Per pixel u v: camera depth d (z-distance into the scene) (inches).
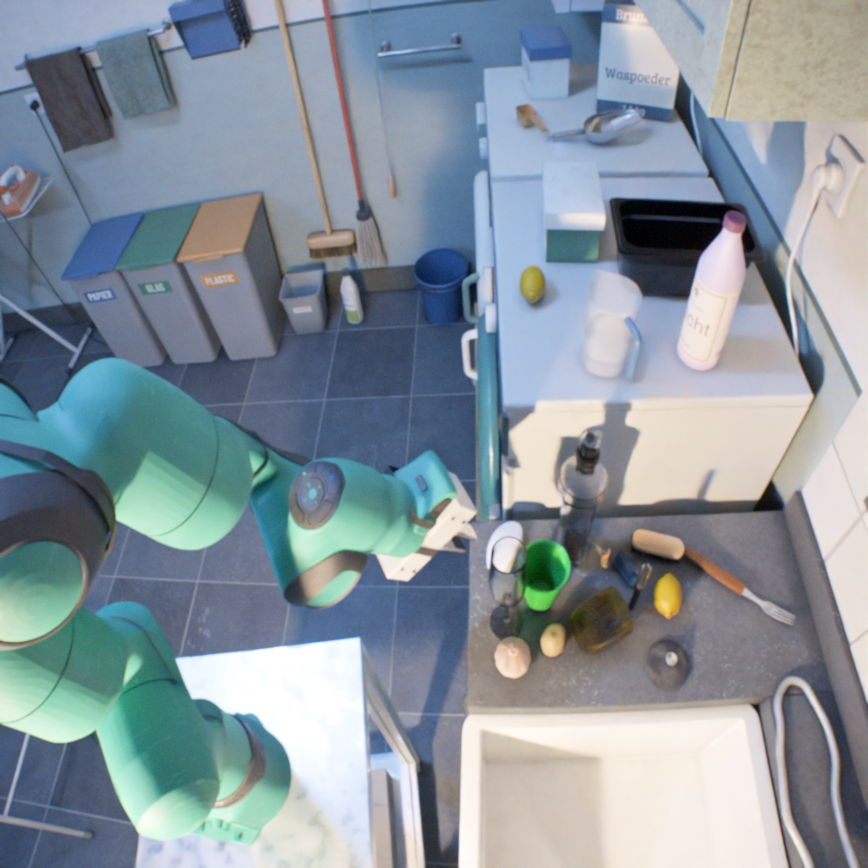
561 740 37.54
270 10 77.99
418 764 64.00
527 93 59.01
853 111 19.87
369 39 80.93
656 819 38.53
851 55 18.48
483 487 47.23
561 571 36.27
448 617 76.45
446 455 91.18
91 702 17.57
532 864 38.11
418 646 74.70
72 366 115.28
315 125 91.50
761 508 44.17
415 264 104.35
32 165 96.66
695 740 37.57
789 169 36.88
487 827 39.97
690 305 32.76
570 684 34.91
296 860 30.46
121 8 77.37
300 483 24.46
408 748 56.37
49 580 12.07
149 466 15.79
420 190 99.59
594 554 39.62
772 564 37.18
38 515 11.88
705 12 20.69
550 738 37.20
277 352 109.25
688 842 37.28
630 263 37.31
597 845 38.19
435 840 61.25
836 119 20.17
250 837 31.03
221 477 18.28
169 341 106.54
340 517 23.65
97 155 95.47
